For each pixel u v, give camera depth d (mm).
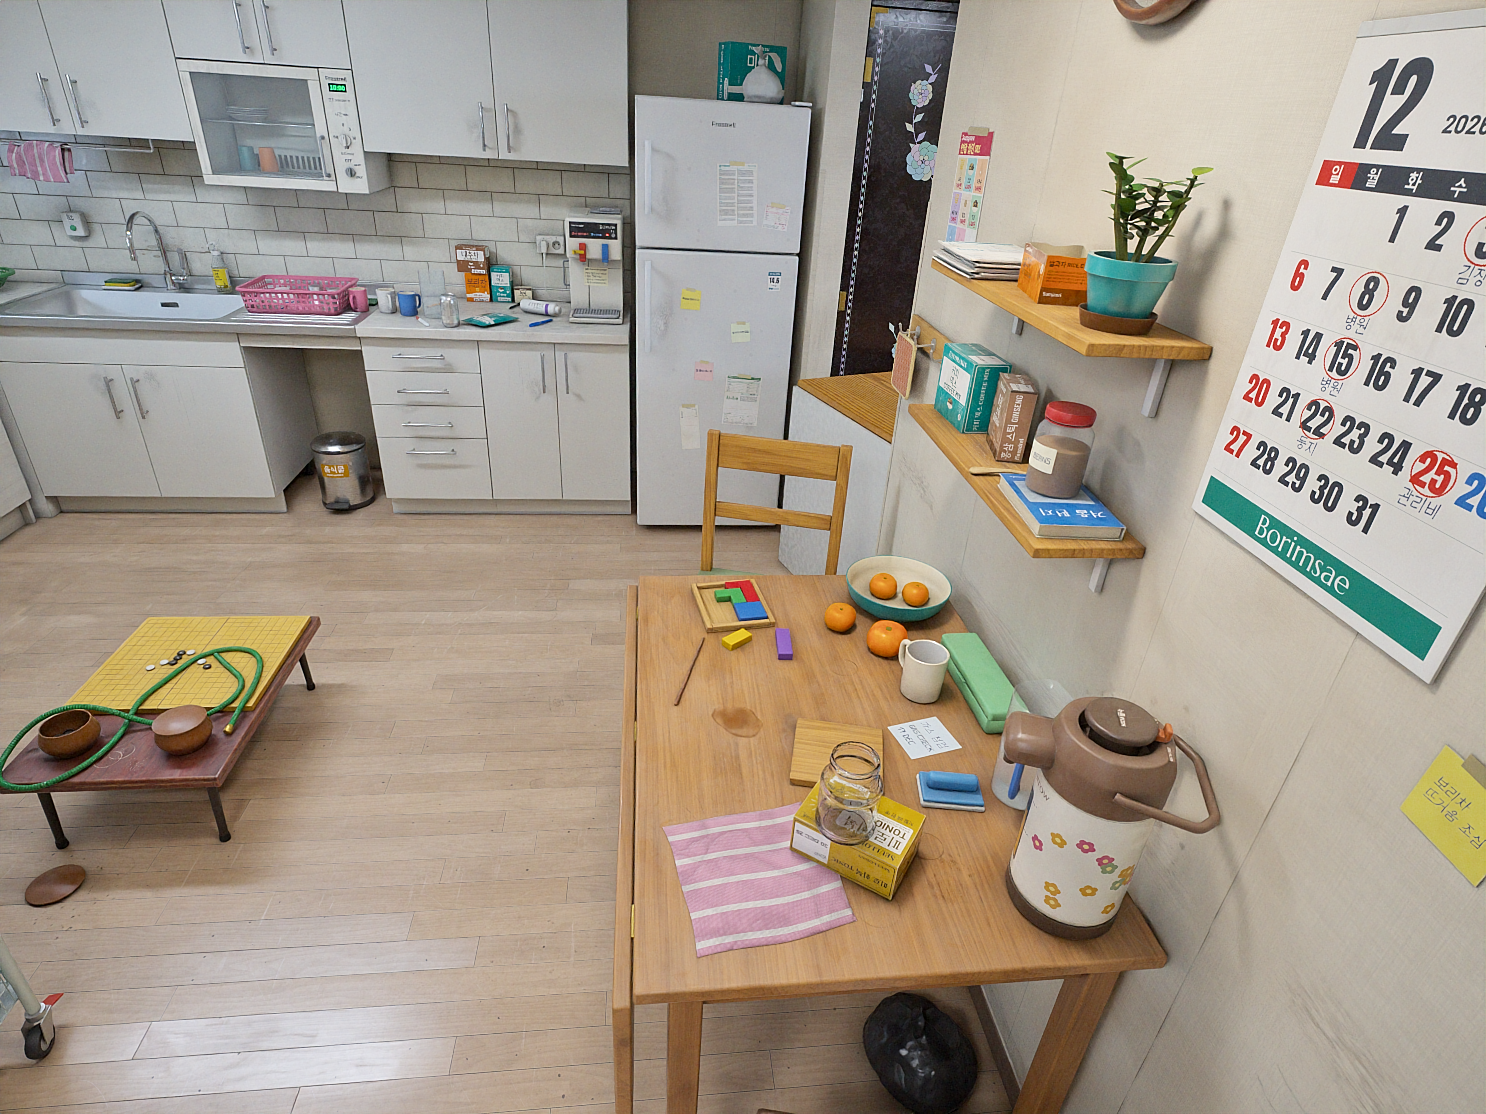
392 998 1700
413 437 3417
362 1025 1648
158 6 2826
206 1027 1626
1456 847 720
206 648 2275
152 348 3129
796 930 1071
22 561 3097
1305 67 886
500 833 2095
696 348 3227
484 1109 1525
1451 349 720
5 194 3308
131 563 3130
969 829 1244
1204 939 1047
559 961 1795
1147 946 1083
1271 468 927
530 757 2341
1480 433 695
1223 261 1012
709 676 1540
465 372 3304
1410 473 758
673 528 3658
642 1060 1620
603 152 3193
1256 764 958
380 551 3323
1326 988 859
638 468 3446
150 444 3303
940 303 1982
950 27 2865
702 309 3157
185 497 3491
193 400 3239
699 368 3266
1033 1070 1287
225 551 3250
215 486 3416
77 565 3095
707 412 3359
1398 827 777
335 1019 1655
